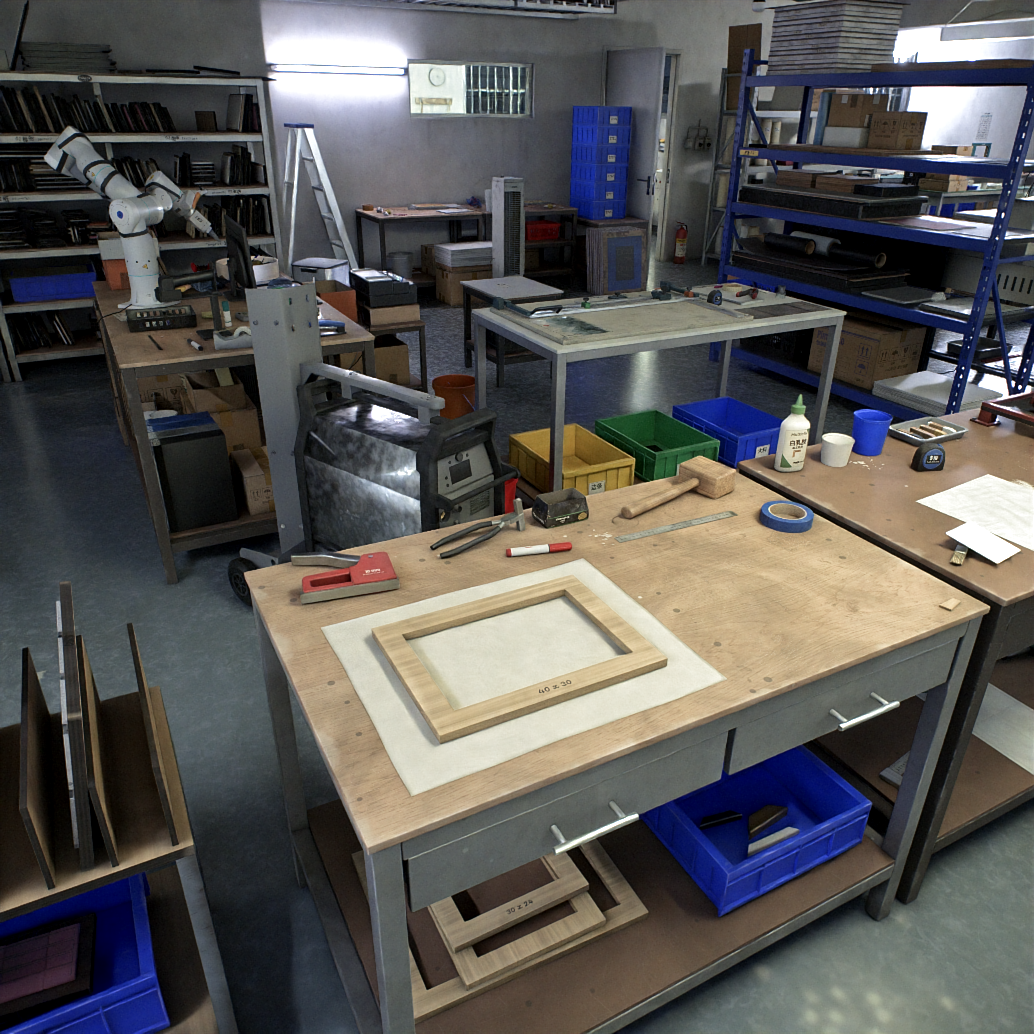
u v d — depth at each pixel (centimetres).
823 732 143.8
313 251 793.1
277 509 291.8
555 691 125.7
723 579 159.8
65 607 135.7
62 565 329.0
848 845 180.0
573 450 397.7
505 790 109.9
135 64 568.4
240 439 381.7
